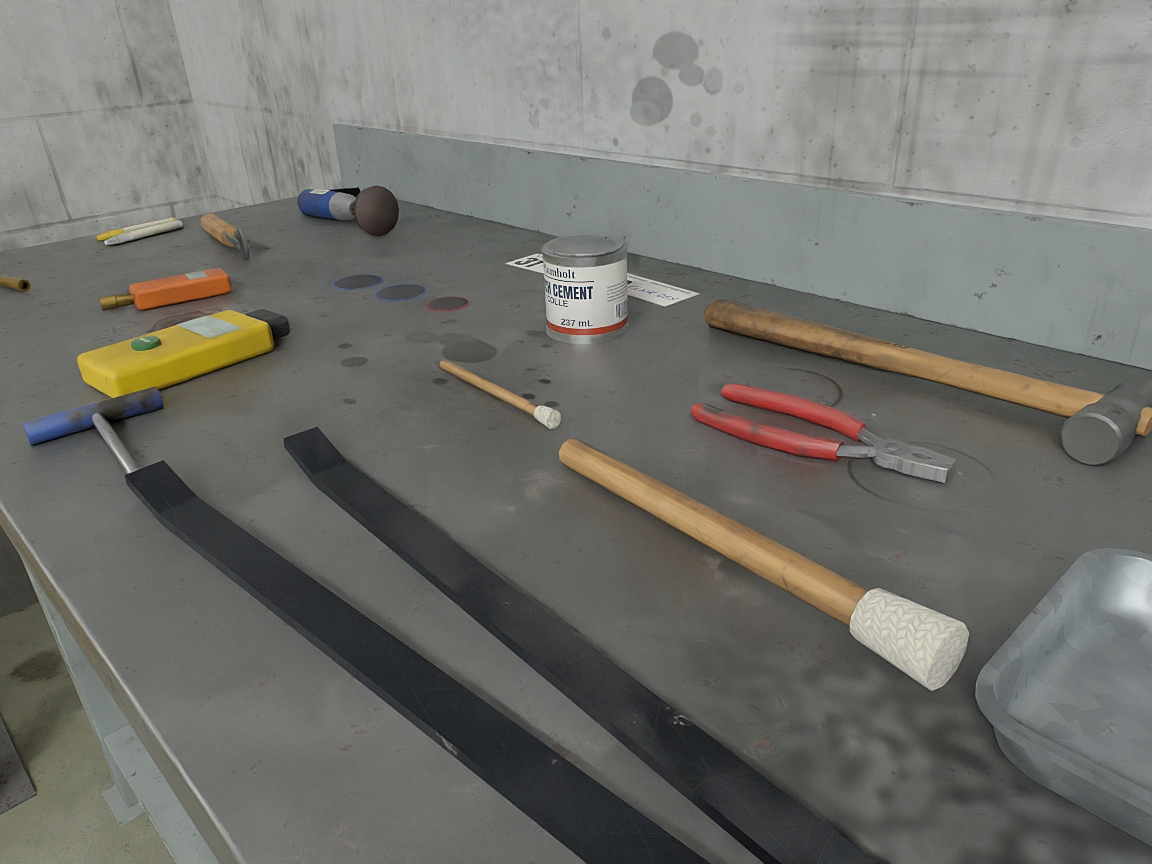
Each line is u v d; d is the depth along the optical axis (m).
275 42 1.478
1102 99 0.626
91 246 1.125
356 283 0.917
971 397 0.609
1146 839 0.289
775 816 0.302
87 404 0.667
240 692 0.378
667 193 0.914
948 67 0.695
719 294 0.839
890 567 0.438
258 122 1.632
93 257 1.073
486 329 0.779
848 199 0.764
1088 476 0.508
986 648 0.382
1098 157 0.641
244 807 0.324
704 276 0.893
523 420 0.608
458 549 0.455
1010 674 0.336
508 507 0.505
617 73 0.948
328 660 0.394
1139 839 0.294
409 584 0.443
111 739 1.330
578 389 0.652
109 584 0.455
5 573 1.858
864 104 0.756
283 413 0.637
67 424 0.611
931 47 0.699
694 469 0.535
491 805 0.319
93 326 0.834
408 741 0.349
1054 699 0.349
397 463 0.560
